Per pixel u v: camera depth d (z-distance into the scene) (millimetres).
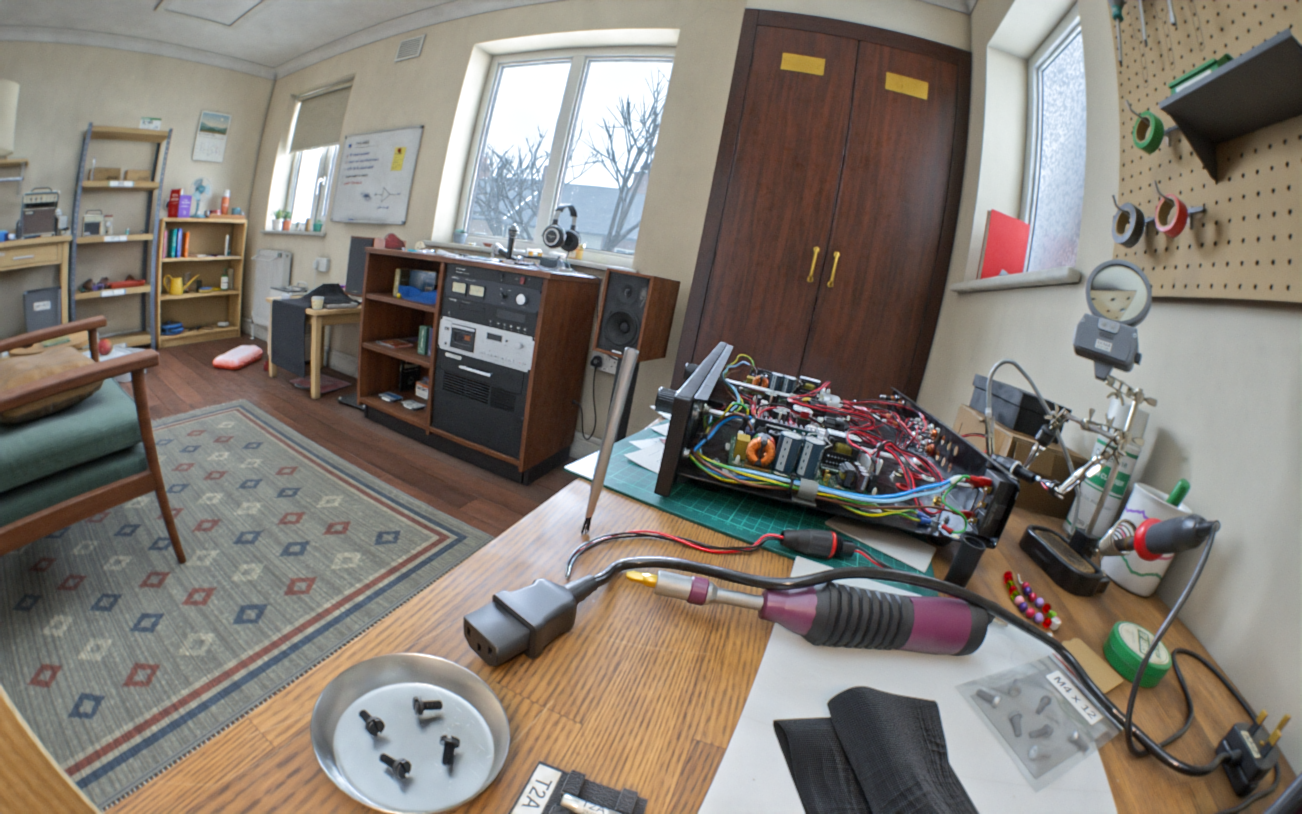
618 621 218
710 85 1726
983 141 1105
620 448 438
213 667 643
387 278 2063
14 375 413
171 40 1512
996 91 1039
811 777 134
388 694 140
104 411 679
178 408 1654
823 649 215
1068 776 113
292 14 1754
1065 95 786
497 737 134
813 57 1388
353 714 126
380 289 2041
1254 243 161
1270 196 123
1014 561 334
